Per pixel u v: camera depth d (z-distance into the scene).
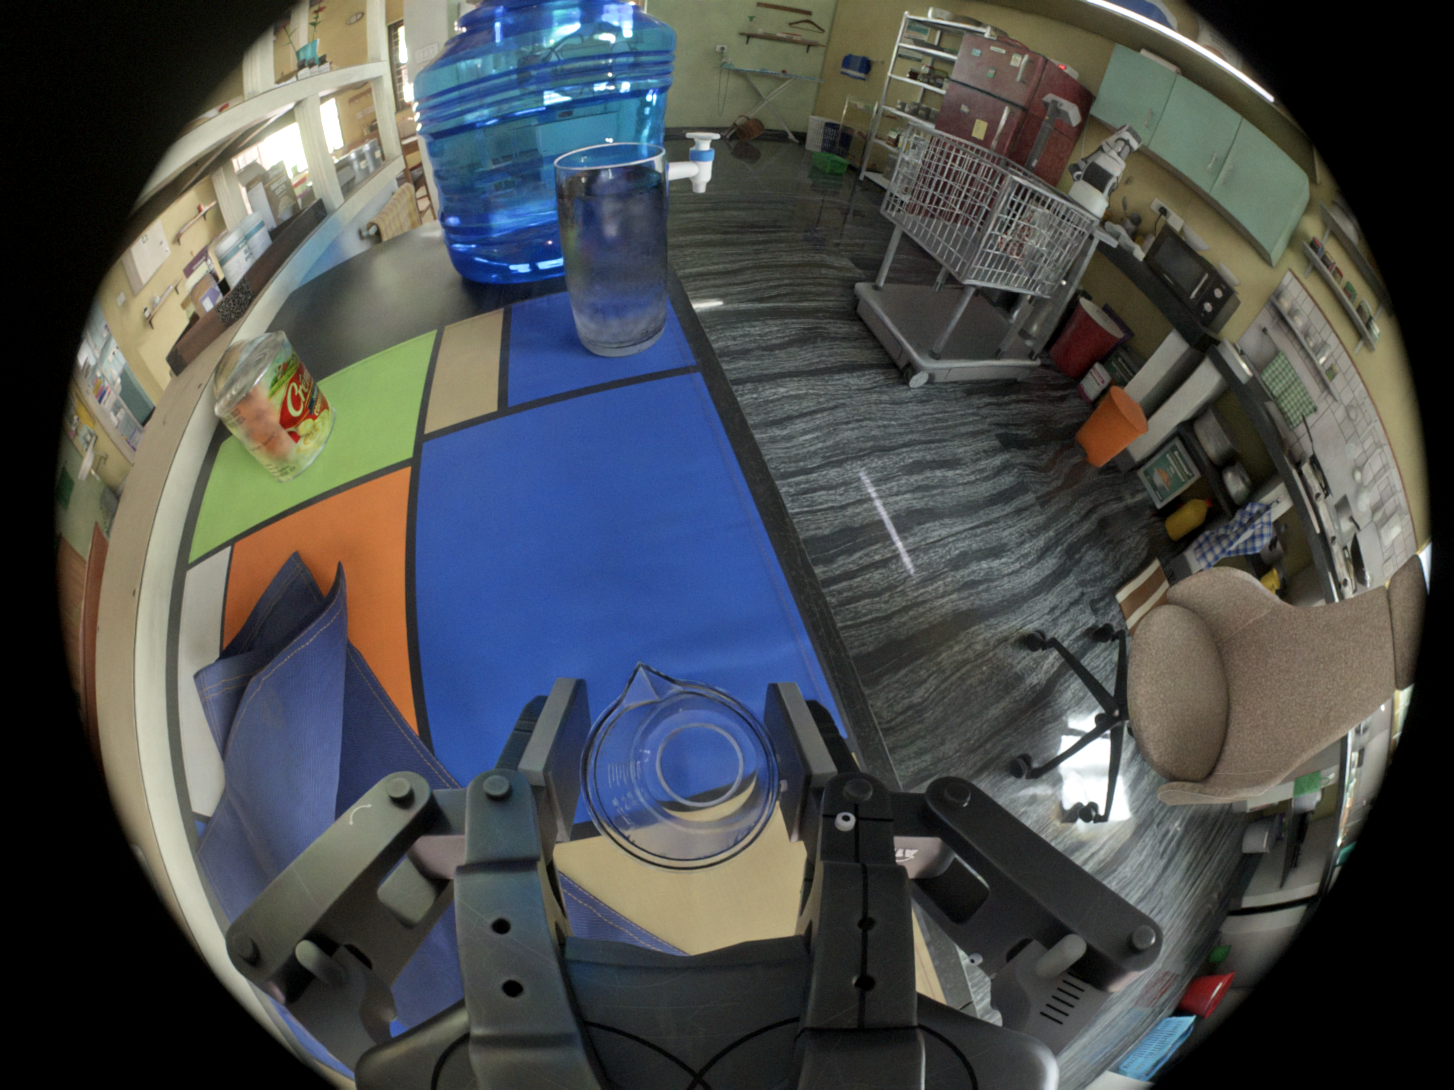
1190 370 1.264
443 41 0.605
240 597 0.155
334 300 0.313
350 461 0.217
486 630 0.185
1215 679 0.576
